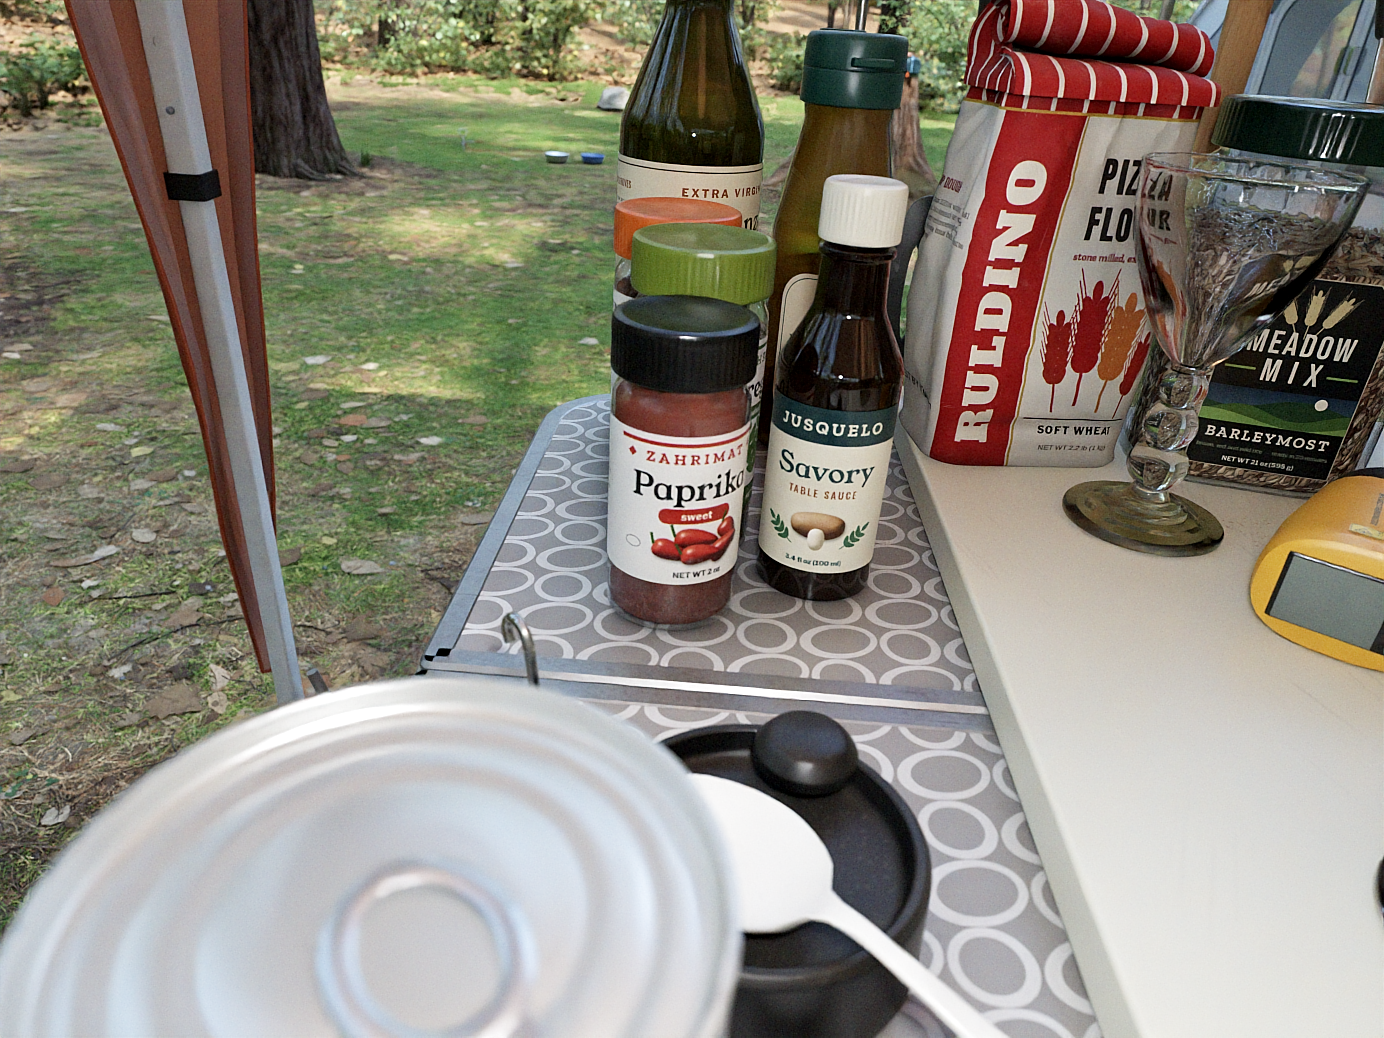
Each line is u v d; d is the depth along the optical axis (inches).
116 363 109.26
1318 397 15.86
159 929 3.87
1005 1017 8.38
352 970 3.68
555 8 531.82
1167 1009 7.74
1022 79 14.26
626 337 11.60
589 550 15.18
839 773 9.20
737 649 13.04
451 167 252.21
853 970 7.49
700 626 13.48
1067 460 17.34
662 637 13.18
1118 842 9.33
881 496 13.81
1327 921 8.63
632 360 11.63
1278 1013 7.77
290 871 4.16
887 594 14.55
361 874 4.17
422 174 239.12
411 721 5.08
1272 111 15.00
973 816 10.52
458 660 12.41
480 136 314.29
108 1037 3.49
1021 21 14.49
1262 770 10.40
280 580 44.80
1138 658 12.16
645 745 4.82
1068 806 9.72
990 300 15.57
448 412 102.23
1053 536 15.01
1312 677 12.02
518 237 181.27
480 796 4.63
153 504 80.19
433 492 85.38
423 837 4.38
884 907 8.39
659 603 13.09
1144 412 17.48
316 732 4.98
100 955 3.76
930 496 16.18
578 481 17.38
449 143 294.08
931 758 11.32
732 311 12.28
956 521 15.27
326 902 4.03
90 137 260.10
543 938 3.94
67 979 3.65
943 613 14.17
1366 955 8.32
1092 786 10.01
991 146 15.04
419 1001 3.66
